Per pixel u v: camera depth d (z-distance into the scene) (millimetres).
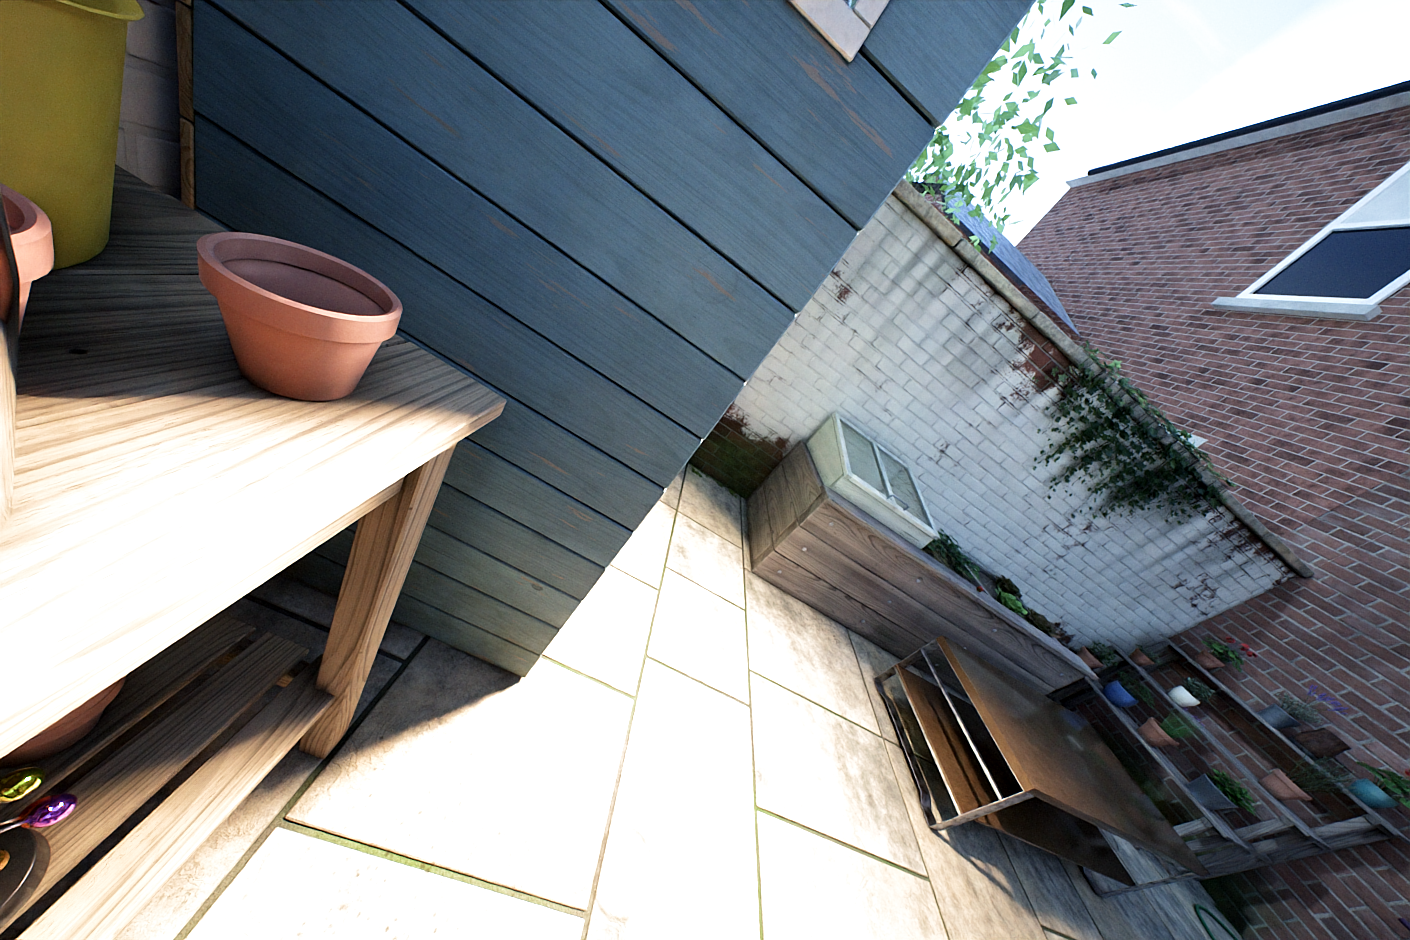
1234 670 2731
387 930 634
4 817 408
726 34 418
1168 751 2785
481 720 915
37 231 168
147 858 434
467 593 875
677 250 519
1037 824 1606
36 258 168
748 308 547
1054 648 2139
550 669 1094
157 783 472
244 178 516
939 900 1265
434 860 718
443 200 511
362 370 292
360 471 261
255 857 616
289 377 259
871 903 1129
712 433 2518
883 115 439
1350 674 2362
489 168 491
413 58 445
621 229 512
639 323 569
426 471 401
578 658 1165
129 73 458
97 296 246
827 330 2170
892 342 2176
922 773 1675
